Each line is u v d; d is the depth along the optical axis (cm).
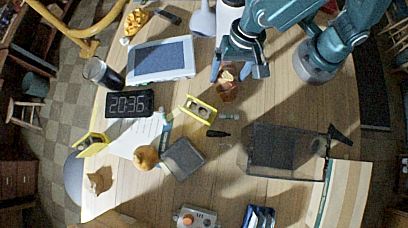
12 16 89.9
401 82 125.1
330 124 42.3
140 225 37.0
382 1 13.7
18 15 87.7
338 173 31.8
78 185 67.1
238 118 43.6
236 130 44.1
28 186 111.3
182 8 54.4
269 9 18.4
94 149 39.9
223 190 40.8
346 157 40.0
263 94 45.9
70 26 173.2
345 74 45.9
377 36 147.1
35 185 123.5
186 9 54.2
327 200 31.1
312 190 38.8
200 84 47.5
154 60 45.9
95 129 46.2
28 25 134.3
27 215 117.9
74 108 145.0
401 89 127.9
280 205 38.8
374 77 134.9
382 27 150.4
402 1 112.8
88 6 178.8
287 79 46.5
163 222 39.3
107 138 44.6
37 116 146.4
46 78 157.2
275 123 43.9
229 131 44.2
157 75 44.7
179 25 52.7
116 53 51.8
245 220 36.6
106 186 42.1
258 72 25.7
